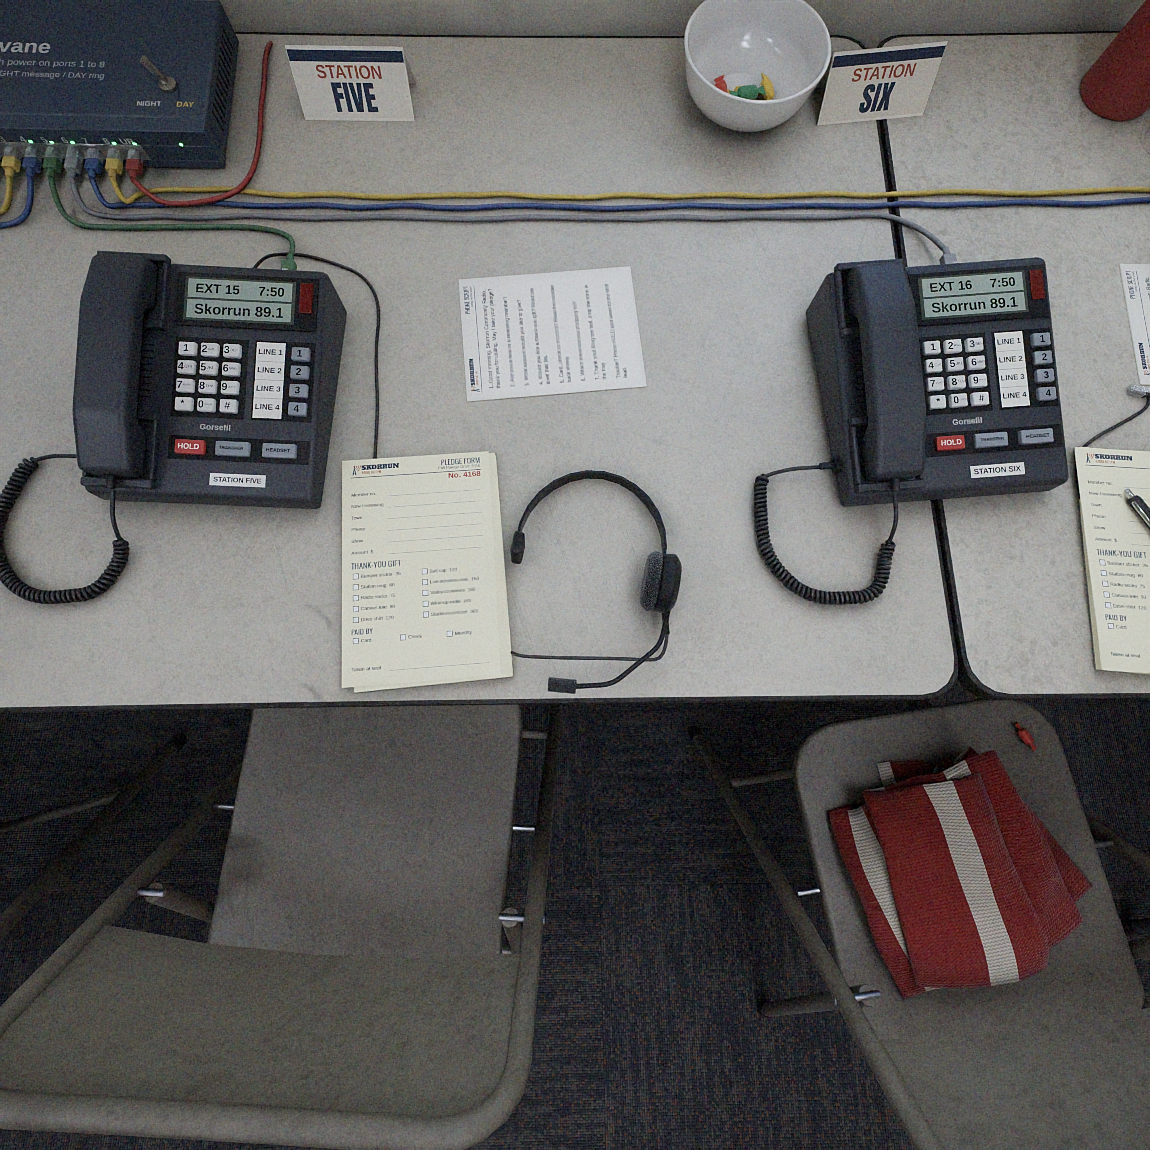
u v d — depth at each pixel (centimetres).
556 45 78.3
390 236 71.8
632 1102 116.8
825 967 75.2
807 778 88.7
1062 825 87.8
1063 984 83.4
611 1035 119.1
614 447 66.3
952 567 63.7
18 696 59.7
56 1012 59.8
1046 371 62.7
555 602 62.4
